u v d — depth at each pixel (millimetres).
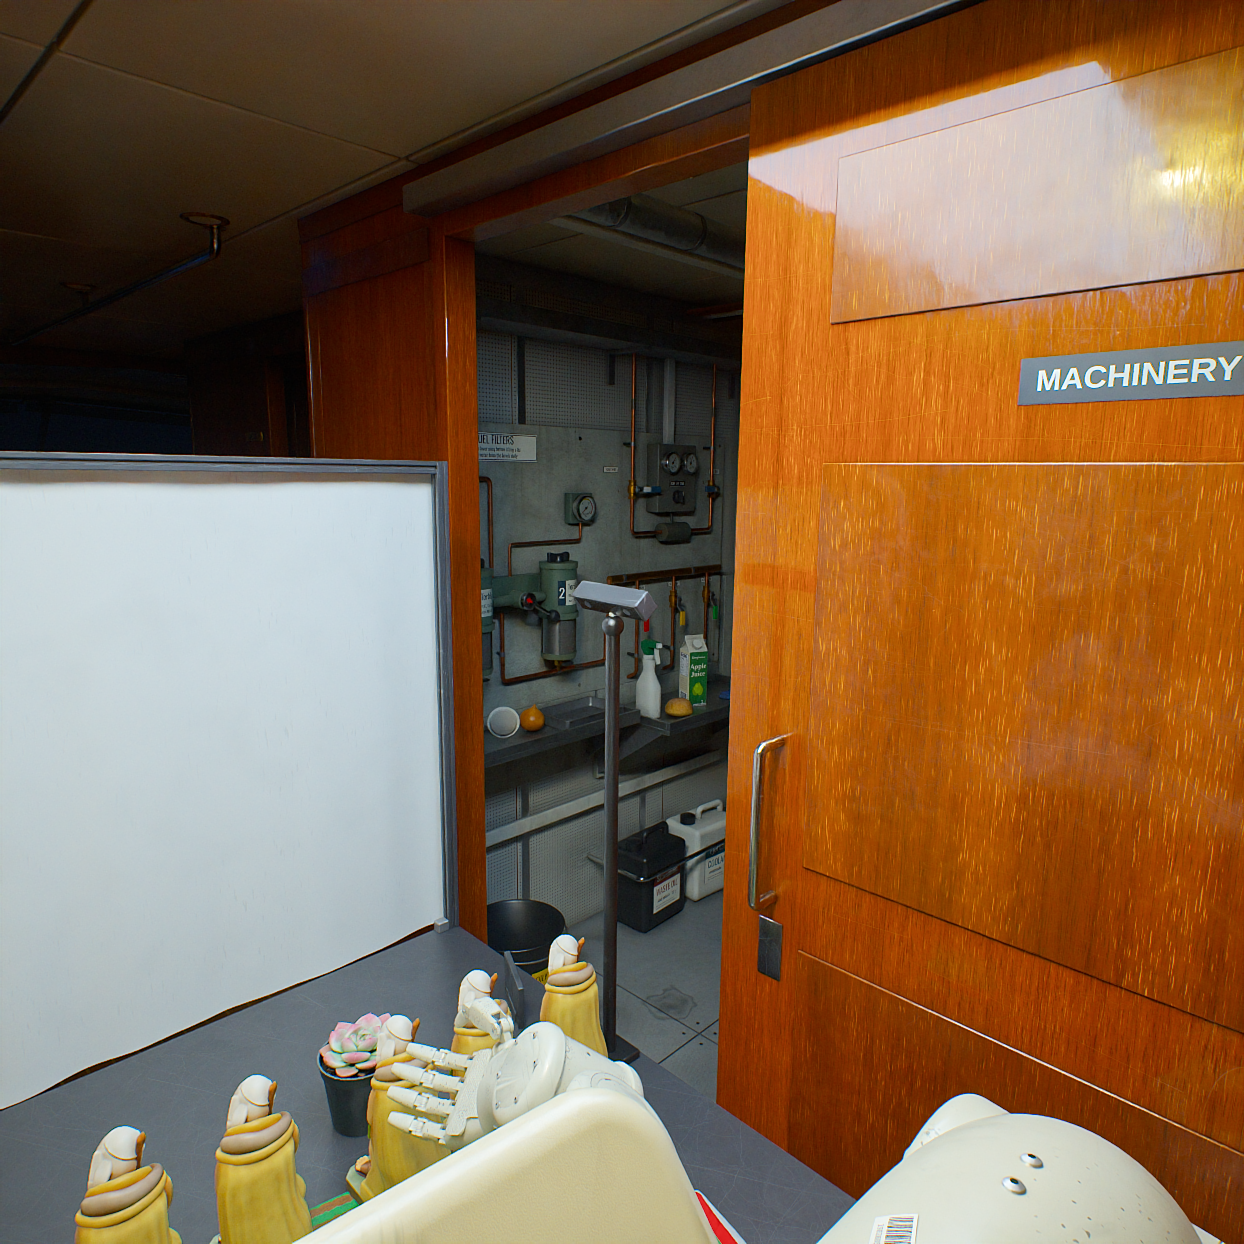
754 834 1086
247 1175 747
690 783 3164
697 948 2672
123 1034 1128
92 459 992
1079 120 781
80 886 1072
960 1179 234
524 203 1383
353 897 1341
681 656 2793
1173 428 762
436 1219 134
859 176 935
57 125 1407
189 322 3266
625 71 1196
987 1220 218
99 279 2544
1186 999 805
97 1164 714
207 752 1161
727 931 1208
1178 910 801
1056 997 895
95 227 1997
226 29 1094
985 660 901
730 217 1864
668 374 2724
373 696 1318
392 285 1690
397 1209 134
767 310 1042
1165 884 806
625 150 1221
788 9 1019
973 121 846
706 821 2991
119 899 1102
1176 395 756
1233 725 753
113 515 1039
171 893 1149
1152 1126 840
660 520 2817
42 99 1308
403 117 1359
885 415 951
